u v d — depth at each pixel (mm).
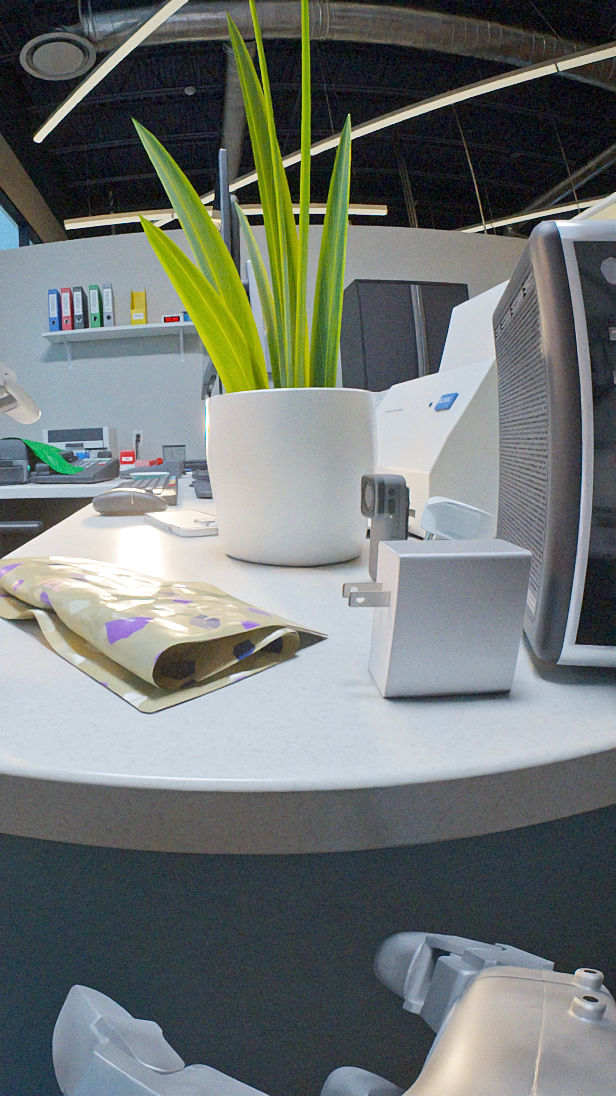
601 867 117
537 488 178
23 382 3607
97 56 4816
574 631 145
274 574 375
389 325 2575
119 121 6246
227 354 411
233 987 166
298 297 369
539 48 1975
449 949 92
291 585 342
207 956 167
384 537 309
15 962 191
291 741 155
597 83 1984
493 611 154
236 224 749
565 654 148
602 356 130
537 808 111
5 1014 199
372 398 380
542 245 140
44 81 5048
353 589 318
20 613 315
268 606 302
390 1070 148
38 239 5993
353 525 382
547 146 4297
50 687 214
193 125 6270
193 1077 59
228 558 440
